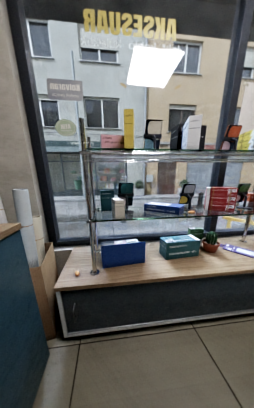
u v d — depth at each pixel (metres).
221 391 0.506
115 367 0.575
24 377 0.406
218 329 0.715
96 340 0.674
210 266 0.667
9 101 0.648
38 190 0.804
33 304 0.472
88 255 0.782
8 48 0.604
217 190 0.649
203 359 0.596
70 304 0.594
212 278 0.649
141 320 0.667
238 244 0.889
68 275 0.617
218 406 0.472
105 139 0.608
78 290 0.580
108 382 0.532
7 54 0.605
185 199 0.729
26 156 0.716
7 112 0.659
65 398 0.494
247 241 0.931
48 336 0.668
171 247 0.712
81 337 0.688
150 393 0.503
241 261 0.704
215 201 0.665
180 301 0.664
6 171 0.724
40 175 0.798
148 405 0.476
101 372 0.561
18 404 0.376
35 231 0.693
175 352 0.622
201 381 0.531
